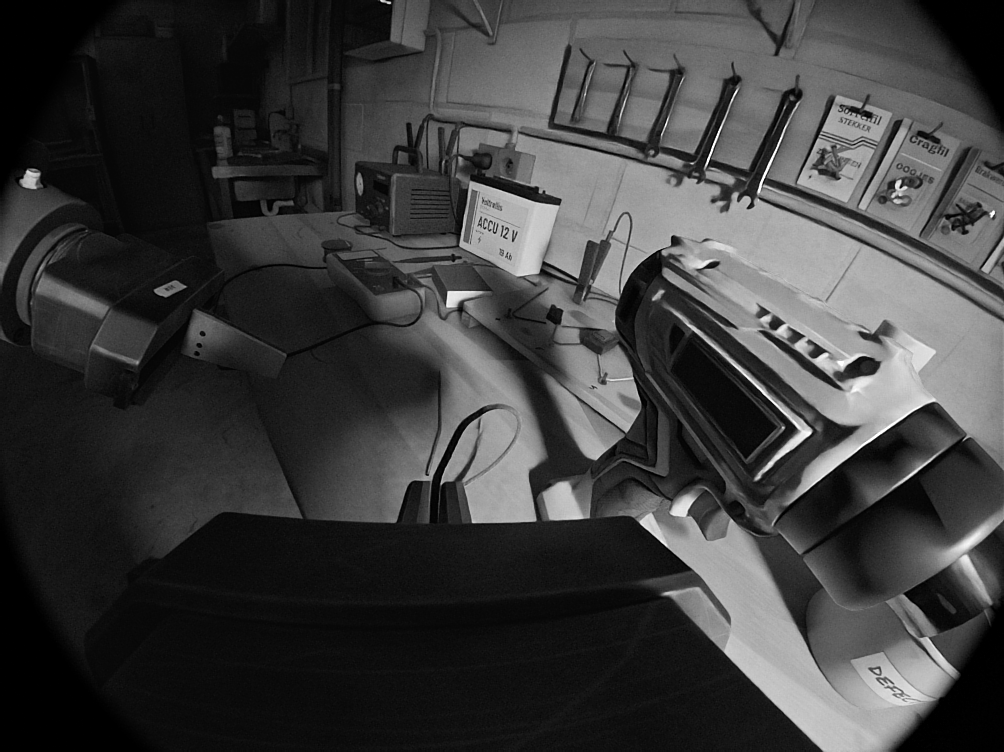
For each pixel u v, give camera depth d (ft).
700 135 1.363
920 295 0.997
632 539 0.198
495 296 1.406
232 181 4.599
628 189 1.799
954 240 0.801
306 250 1.672
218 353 0.553
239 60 7.750
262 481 3.239
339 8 3.085
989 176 0.639
